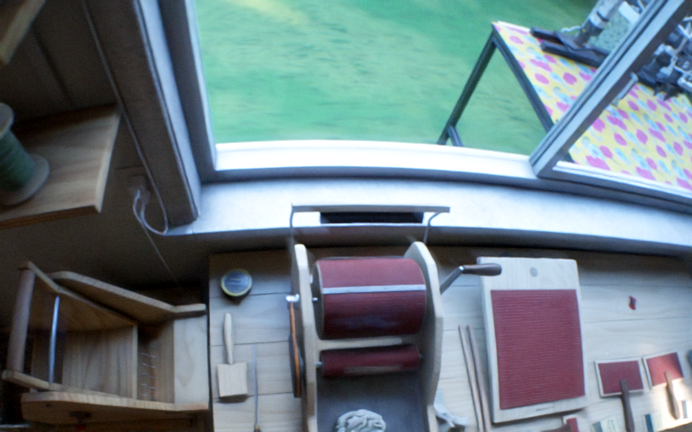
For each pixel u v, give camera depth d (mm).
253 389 878
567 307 918
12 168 375
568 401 912
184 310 908
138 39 383
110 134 455
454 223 871
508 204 908
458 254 1023
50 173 429
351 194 866
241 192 843
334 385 814
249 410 865
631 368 972
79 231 789
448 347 946
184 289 1118
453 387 919
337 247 1024
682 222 1000
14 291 1003
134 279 1063
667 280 1102
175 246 924
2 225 413
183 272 1065
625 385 949
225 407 862
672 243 963
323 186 866
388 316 714
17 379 524
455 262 1015
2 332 932
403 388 825
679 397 978
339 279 696
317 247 1014
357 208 646
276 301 939
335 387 813
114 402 707
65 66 400
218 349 895
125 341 893
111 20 344
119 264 966
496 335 890
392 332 752
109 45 377
